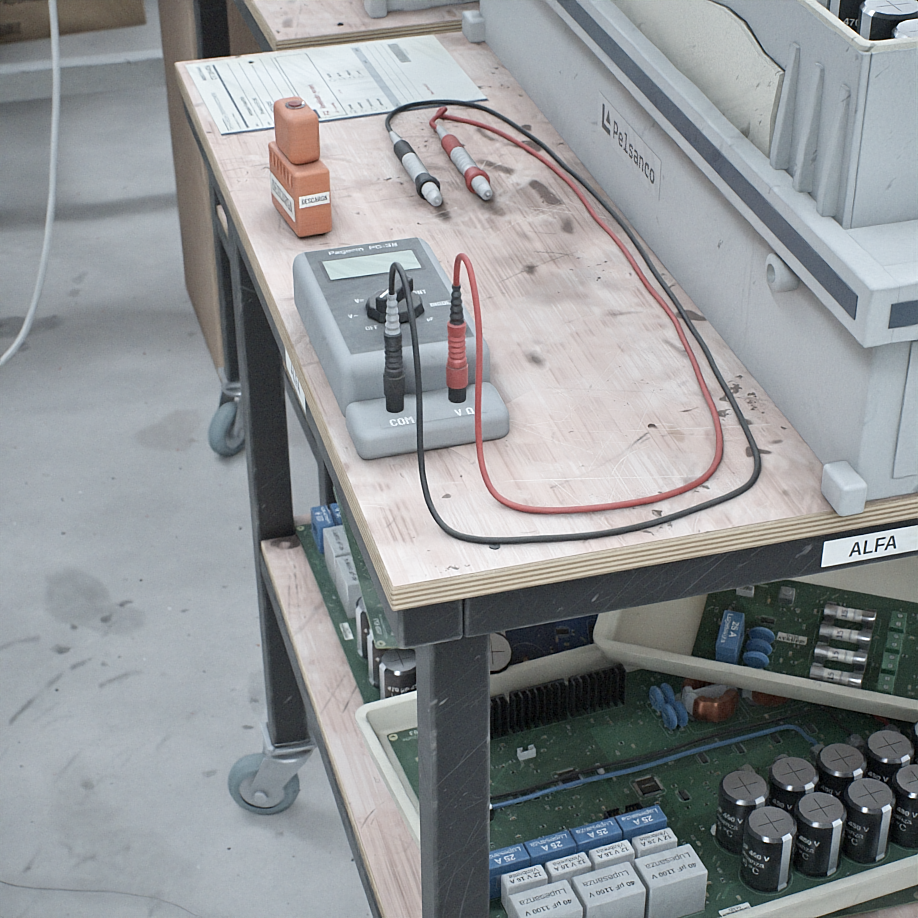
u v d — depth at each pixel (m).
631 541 0.978
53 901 1.843
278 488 1.703
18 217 3.098
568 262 1.237
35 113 3.455
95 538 2.347
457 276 1.014
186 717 2.067
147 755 2.016
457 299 1.022
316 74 1.507
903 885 1.287
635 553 0.977
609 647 1.425
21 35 3.744
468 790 1.082
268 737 1.880
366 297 1.112
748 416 1.078
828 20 0.953
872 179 0.963
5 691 2.105
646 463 1.038
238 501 2.412
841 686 1.380
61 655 2.157
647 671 1.477
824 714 1.432
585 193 1.323
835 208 0.977
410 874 1.381
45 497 2.423
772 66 1.019
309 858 1.889
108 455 2.503
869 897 1.280
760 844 1.258
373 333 1.076
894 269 0.929
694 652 1.440
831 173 0.964
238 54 2.402
